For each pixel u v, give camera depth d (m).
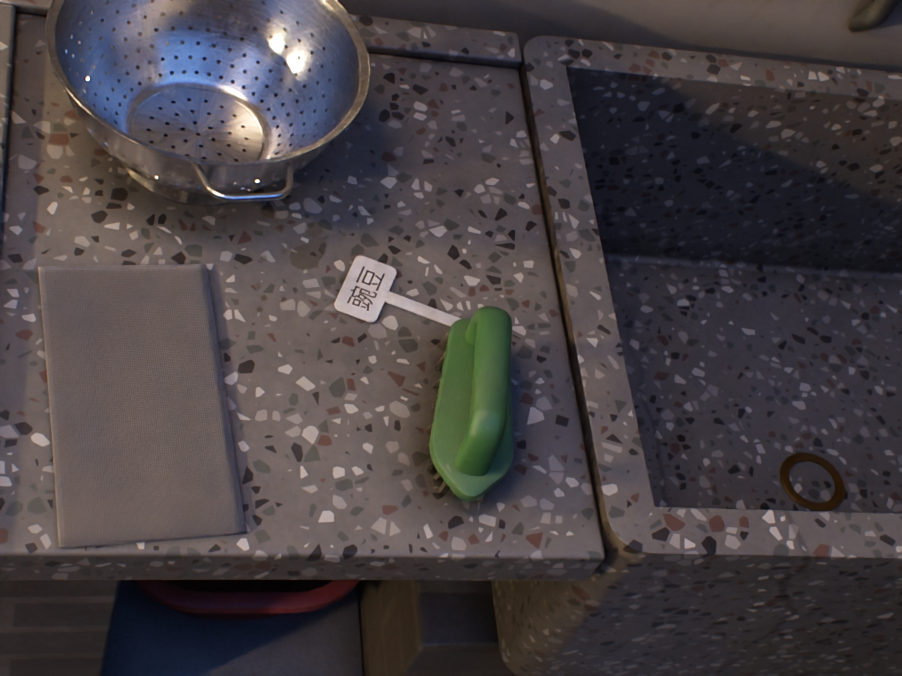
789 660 1.363
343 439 1.081
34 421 1.026
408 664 1.395
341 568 1.047
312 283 1.155
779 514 1.129
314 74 1.195
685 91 1.405
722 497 1.473
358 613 1.602
